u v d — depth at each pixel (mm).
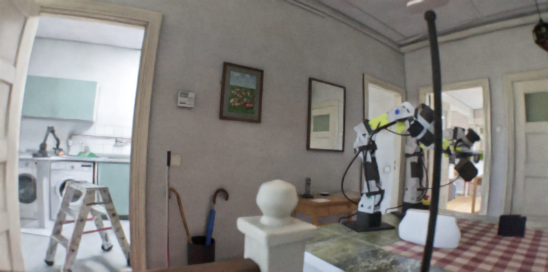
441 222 681
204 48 1893
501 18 2074
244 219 467
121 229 2050
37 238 2170
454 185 6076
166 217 1597
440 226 679
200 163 1879
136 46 3871
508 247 592
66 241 1716
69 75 3431
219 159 1957
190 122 1842
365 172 924
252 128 2105
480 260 542
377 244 750
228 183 1992
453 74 2740
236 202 2025
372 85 2985
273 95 2212
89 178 3125
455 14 2276
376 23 2824
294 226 435
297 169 2339
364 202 942
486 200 2297
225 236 1970
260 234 402
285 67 2281
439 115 433
